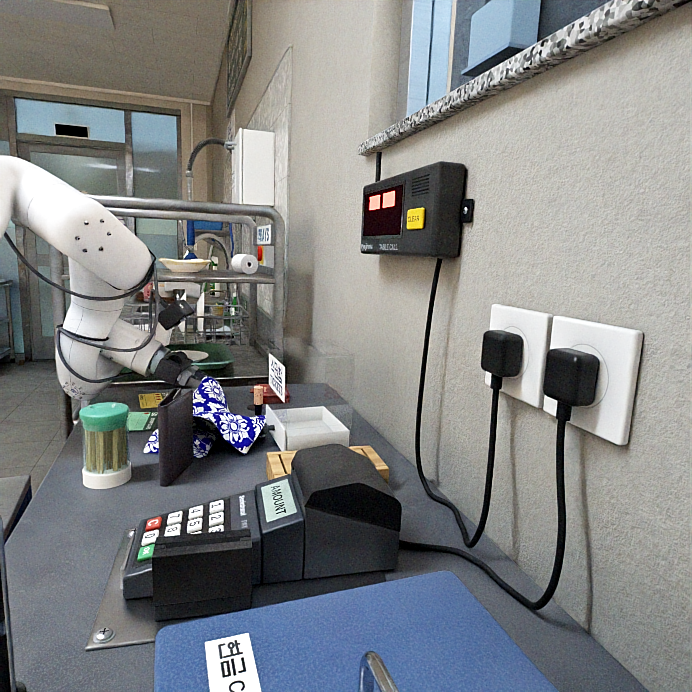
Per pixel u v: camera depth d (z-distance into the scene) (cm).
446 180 58.6
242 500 51.8
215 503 51.4
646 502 37.0
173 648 26.7
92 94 499.0
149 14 333.7
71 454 72.9
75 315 86.9
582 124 42.4
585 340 41.2
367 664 22.7
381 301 86.0
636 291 37.6
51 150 502.3
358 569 47.8
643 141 36.8
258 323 211.9
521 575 49.2
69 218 66.3
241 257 138.0
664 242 35.3
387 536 47.9
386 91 90.5
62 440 113.3
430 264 68.8
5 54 417.0
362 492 46.5
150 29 357.0
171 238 864.3
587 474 42.4
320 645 27.3
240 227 224.8
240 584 41.9
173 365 91.3
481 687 25.0
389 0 87.9
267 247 166.8
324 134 118.5
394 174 79.9
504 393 53.3
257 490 52.6
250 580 42.1
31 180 69.4
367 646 27.3
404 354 77.4
